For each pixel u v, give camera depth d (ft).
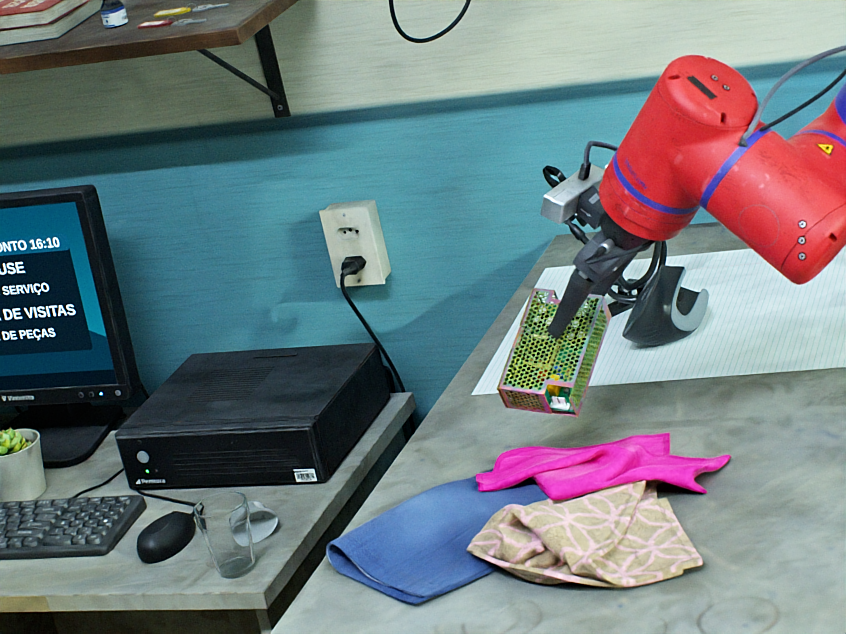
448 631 6.590
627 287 8.399
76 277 9.918
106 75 10.149
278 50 9.792
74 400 10.137
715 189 6.691
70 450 10.187
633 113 9.342
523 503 7.246
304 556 8.891
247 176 10.116
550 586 6.715
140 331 10.683
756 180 6.619
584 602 6.577
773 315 8.317
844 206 6.590
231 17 9.030
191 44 8.917
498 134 9.597
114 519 9.310
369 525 7.155
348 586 7.001
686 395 7.813
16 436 9.781
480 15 9.394
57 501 9.576
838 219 6.561
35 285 10.011
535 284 9.182
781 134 9.157
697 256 9.074
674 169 6.757
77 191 9.762
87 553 9.157
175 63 9.998
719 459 7.220
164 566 8.929
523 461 7.468
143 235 10.445
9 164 10.538
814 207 6.575
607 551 6.667
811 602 6.294
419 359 10.210
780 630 6.187
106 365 10.019
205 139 10.111
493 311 9.971
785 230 6.593
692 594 6.483
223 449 9.418
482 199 9.755
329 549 7.111
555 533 6.707
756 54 9.050
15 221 9.935
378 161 9.853
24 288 10.039
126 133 10.242
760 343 8.096
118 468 9.983
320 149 9.928
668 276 8.250
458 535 7.123
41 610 8.957
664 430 7.580
